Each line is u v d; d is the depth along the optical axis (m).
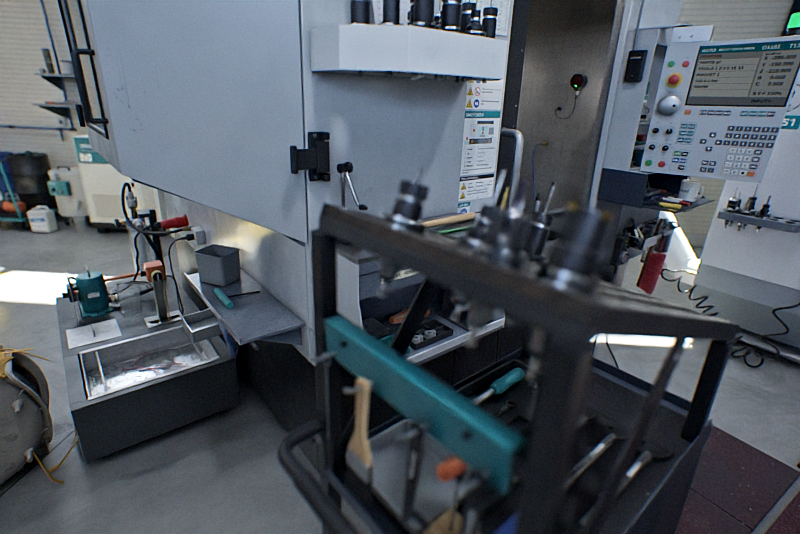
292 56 1.082
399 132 1.333
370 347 0.617
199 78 1.074
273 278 1.532
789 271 2.530
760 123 1.724
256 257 1.628
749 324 2.810
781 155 2.518
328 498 0.631
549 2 2.652
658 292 3.653
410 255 0.531
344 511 1.647
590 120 2.596
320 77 1.128
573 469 0.828
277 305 1.488
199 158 1.138
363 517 0.737
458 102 1.444
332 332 0.678
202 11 1.026
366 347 0.617
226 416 2.114
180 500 1.672
